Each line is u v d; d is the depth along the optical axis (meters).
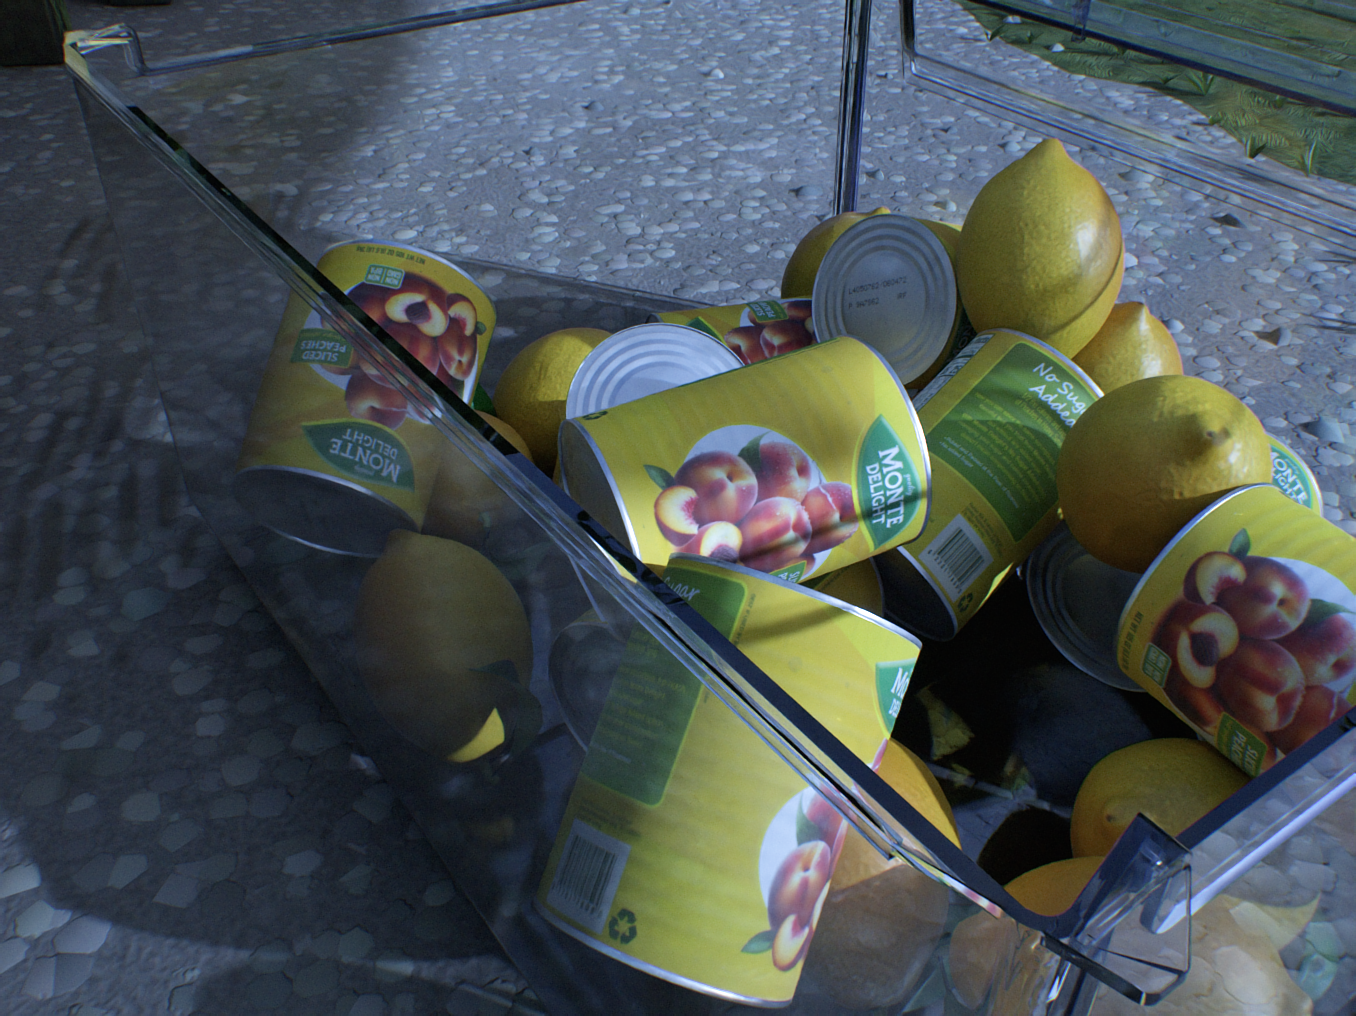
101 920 0.428
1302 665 0.352
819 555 0.410
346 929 0.426
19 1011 0.400
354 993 0.406
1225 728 0.373
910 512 0.416
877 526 0.413
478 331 0.515
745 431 0.395
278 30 1.270
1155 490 0.396
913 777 0.391
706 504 0.387
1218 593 0.370
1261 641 0.360
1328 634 0.351
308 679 0.522
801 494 0.396
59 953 0.417
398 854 0.451
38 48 1.163
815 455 0.397
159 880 0.441
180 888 0.438
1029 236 0.486
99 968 0.413
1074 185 0.489
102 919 0.428
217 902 0.434
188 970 0.413
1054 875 0.350
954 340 0.539
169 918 0.429
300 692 0.516
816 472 0.397
